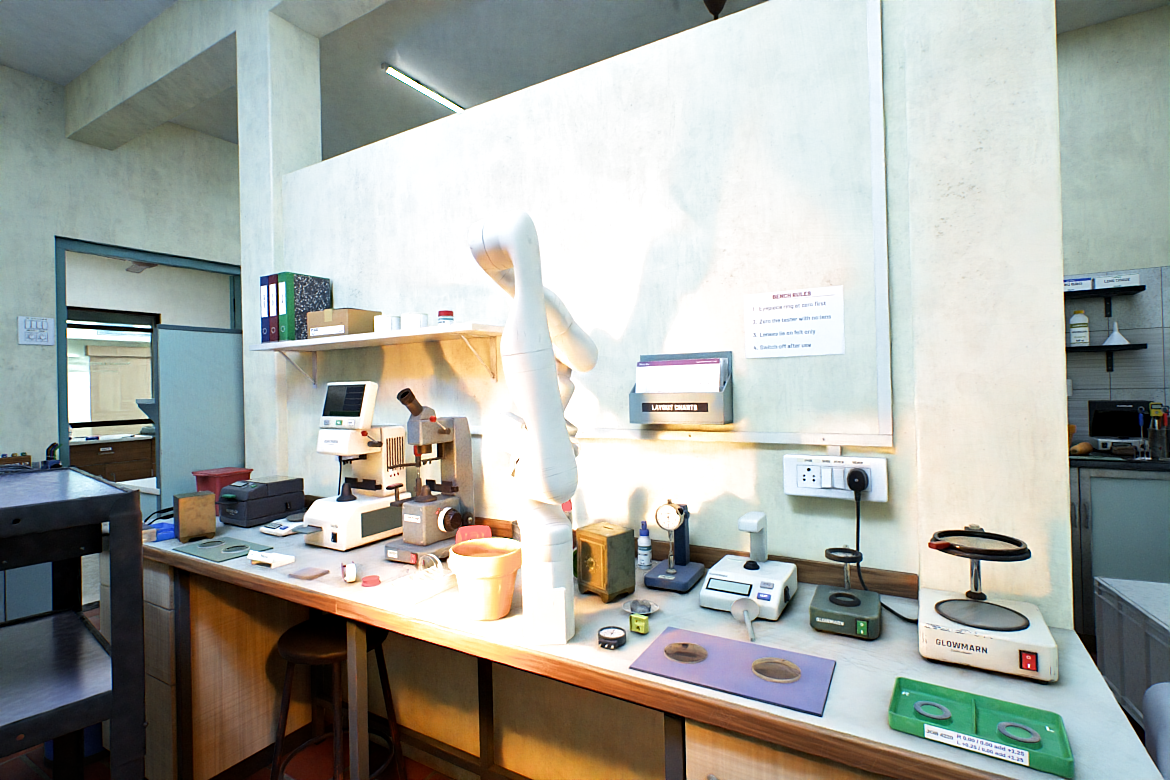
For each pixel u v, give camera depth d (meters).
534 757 1.664
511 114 1.690
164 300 7.784
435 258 1.854
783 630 1.026
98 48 2.972
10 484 1.308
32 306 3.179
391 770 1.881
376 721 1.866
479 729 1.635
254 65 2.305
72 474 1.452
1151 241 2.866
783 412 1.296
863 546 1.213
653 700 0.850
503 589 1.098
